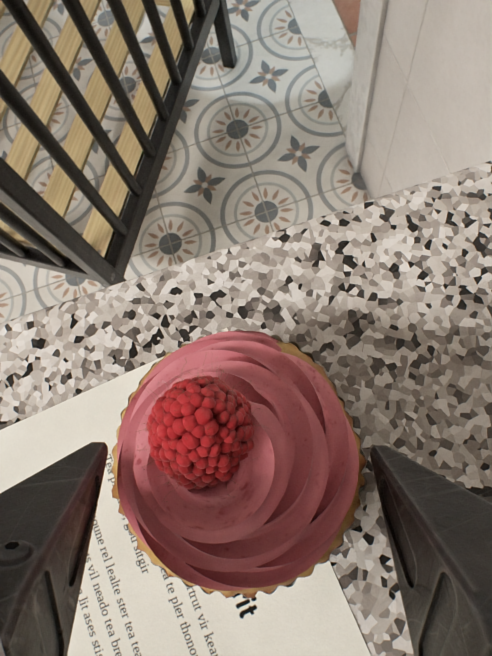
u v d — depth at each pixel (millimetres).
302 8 1297
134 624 153
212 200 1192
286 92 1240
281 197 1172
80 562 103
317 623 147
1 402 176
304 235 178
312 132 1204
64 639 93
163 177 1223
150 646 151
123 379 173
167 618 153
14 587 75
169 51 922
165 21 1047
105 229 944
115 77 769
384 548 150
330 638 146
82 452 121
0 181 580
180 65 1011
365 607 147
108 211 848
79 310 181
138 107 1002
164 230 1188
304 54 1261
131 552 158
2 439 173
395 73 784
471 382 159
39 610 82
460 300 166
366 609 147
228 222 1173
